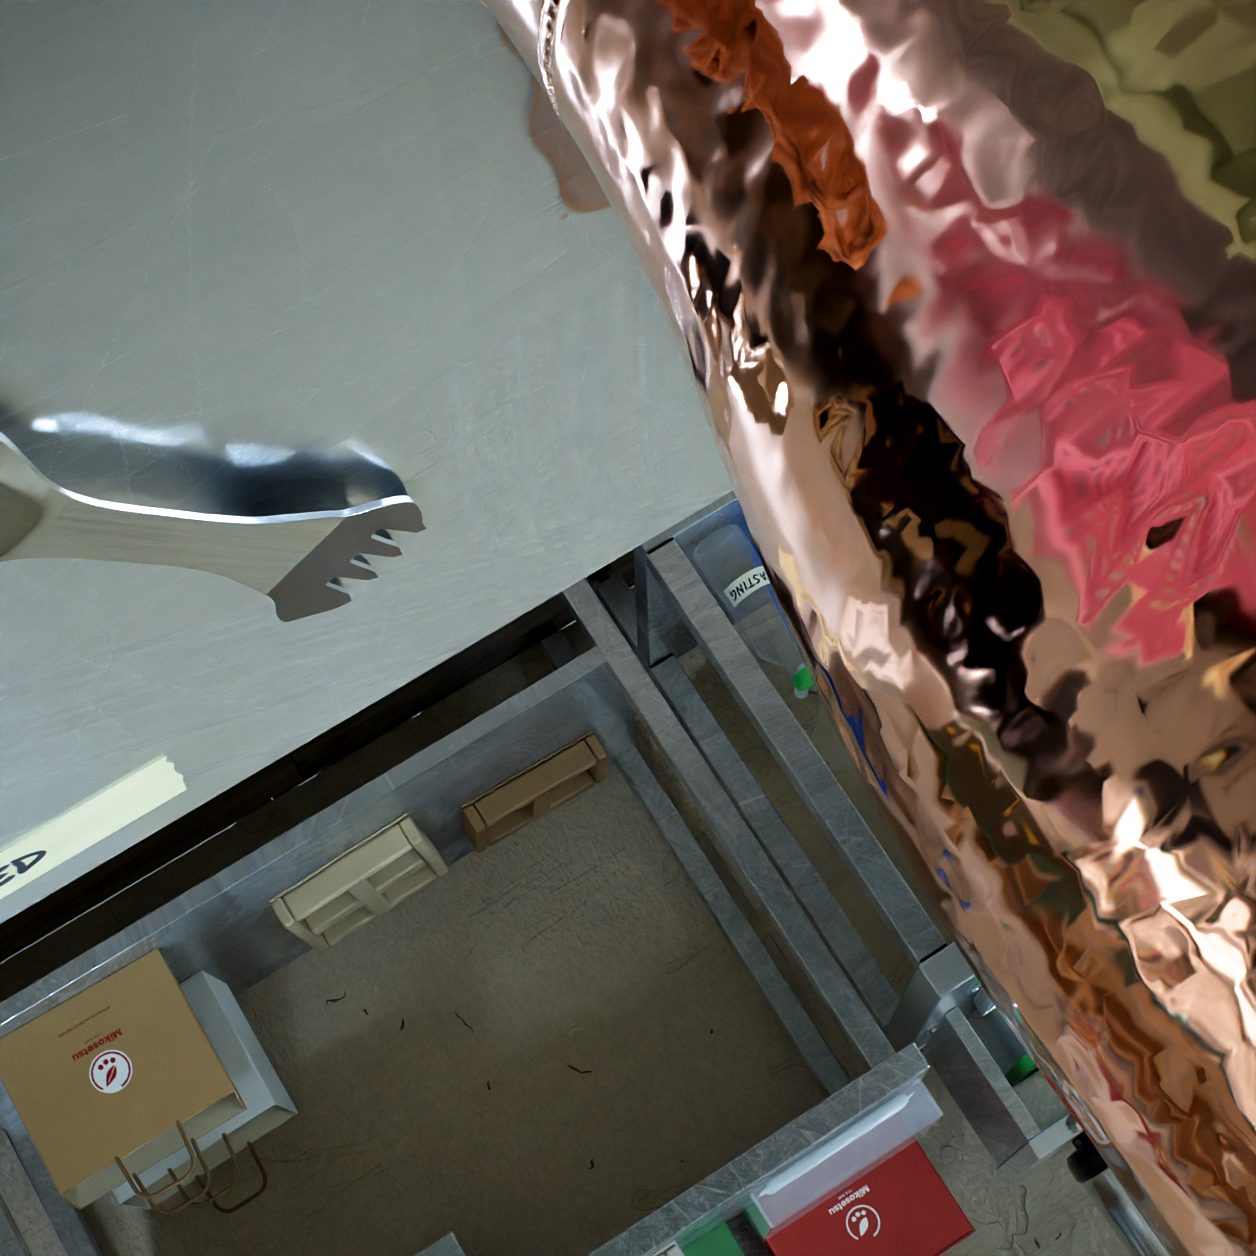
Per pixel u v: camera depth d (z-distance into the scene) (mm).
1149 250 172
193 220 311
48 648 395
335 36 294
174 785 481
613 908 3103
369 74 306
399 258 351
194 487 376
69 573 376
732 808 2660
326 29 292
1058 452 174
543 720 2786
